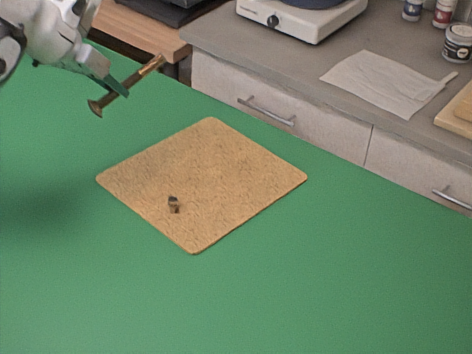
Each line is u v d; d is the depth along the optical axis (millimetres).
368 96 1635
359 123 1678
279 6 1823
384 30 1893
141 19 2022
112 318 1163
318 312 1201
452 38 1748
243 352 1128
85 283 1217
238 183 1441
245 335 1154
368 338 1165
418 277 1278
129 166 1460
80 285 1212
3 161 1452
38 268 1236
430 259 1315
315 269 1277
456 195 1610
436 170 1610
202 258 1280
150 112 1620
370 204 1424
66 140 1520
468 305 1235
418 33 1893
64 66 1211
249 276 1253
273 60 1734
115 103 1639
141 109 1627
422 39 1868
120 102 1643
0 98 1624
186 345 1131
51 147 1498
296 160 1518
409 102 1626
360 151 1716
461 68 1764
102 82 1269
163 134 1559
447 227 1386
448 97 1656
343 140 1732
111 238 1303
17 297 1184
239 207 1385
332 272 1274
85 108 1616
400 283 1264
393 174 1689
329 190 1449
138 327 1152
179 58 1933
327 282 1255
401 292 1248
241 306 1200
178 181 1433
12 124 1551
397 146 1644
